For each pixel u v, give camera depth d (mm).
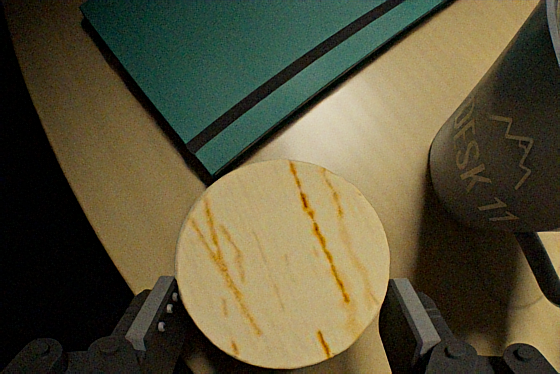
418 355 85
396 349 100
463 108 139
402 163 183
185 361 163
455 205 161
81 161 178
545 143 81
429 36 198
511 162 102
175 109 171
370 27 182
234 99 173
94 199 175
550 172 84
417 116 188
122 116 183
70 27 193
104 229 173
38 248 882
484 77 122
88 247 890
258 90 173
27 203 895
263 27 180
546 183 88
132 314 102
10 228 887
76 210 905
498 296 172
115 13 181
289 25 181
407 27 196
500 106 102
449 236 177
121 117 183
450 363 73
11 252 875
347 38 181
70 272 876
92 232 897
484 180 124
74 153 179
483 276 174
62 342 839
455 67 195
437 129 187
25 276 865
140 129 182
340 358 166
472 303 172
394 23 184
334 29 181
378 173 182
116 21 180
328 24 182
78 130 181
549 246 178
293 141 183
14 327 835
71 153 179
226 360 164
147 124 183
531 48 79
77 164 178
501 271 175
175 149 181
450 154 150
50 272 872
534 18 78
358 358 166
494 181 118
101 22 180
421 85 191
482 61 197
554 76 69
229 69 175
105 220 174
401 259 175
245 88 174
